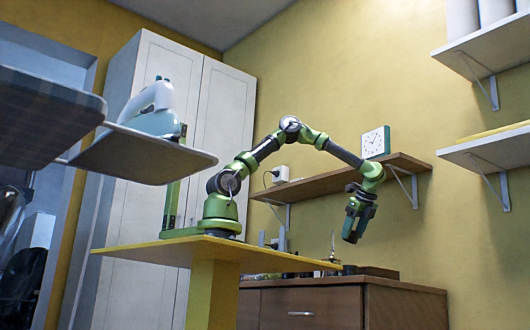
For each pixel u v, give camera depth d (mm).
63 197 2645
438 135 1825
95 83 2779
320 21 2608
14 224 2020
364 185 1523
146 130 806
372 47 2234
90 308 2066
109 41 2896
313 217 2255
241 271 1563
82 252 2339
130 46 2583
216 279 1293
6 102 615
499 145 1388
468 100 1761
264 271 1522
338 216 2129
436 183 1778
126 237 2198
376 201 1981
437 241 1714
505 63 1630
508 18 1426
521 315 1433
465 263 1611
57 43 2710
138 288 2179
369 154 1878
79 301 2196
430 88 1911
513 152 1432
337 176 1949
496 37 1495
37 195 4851
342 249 2061
